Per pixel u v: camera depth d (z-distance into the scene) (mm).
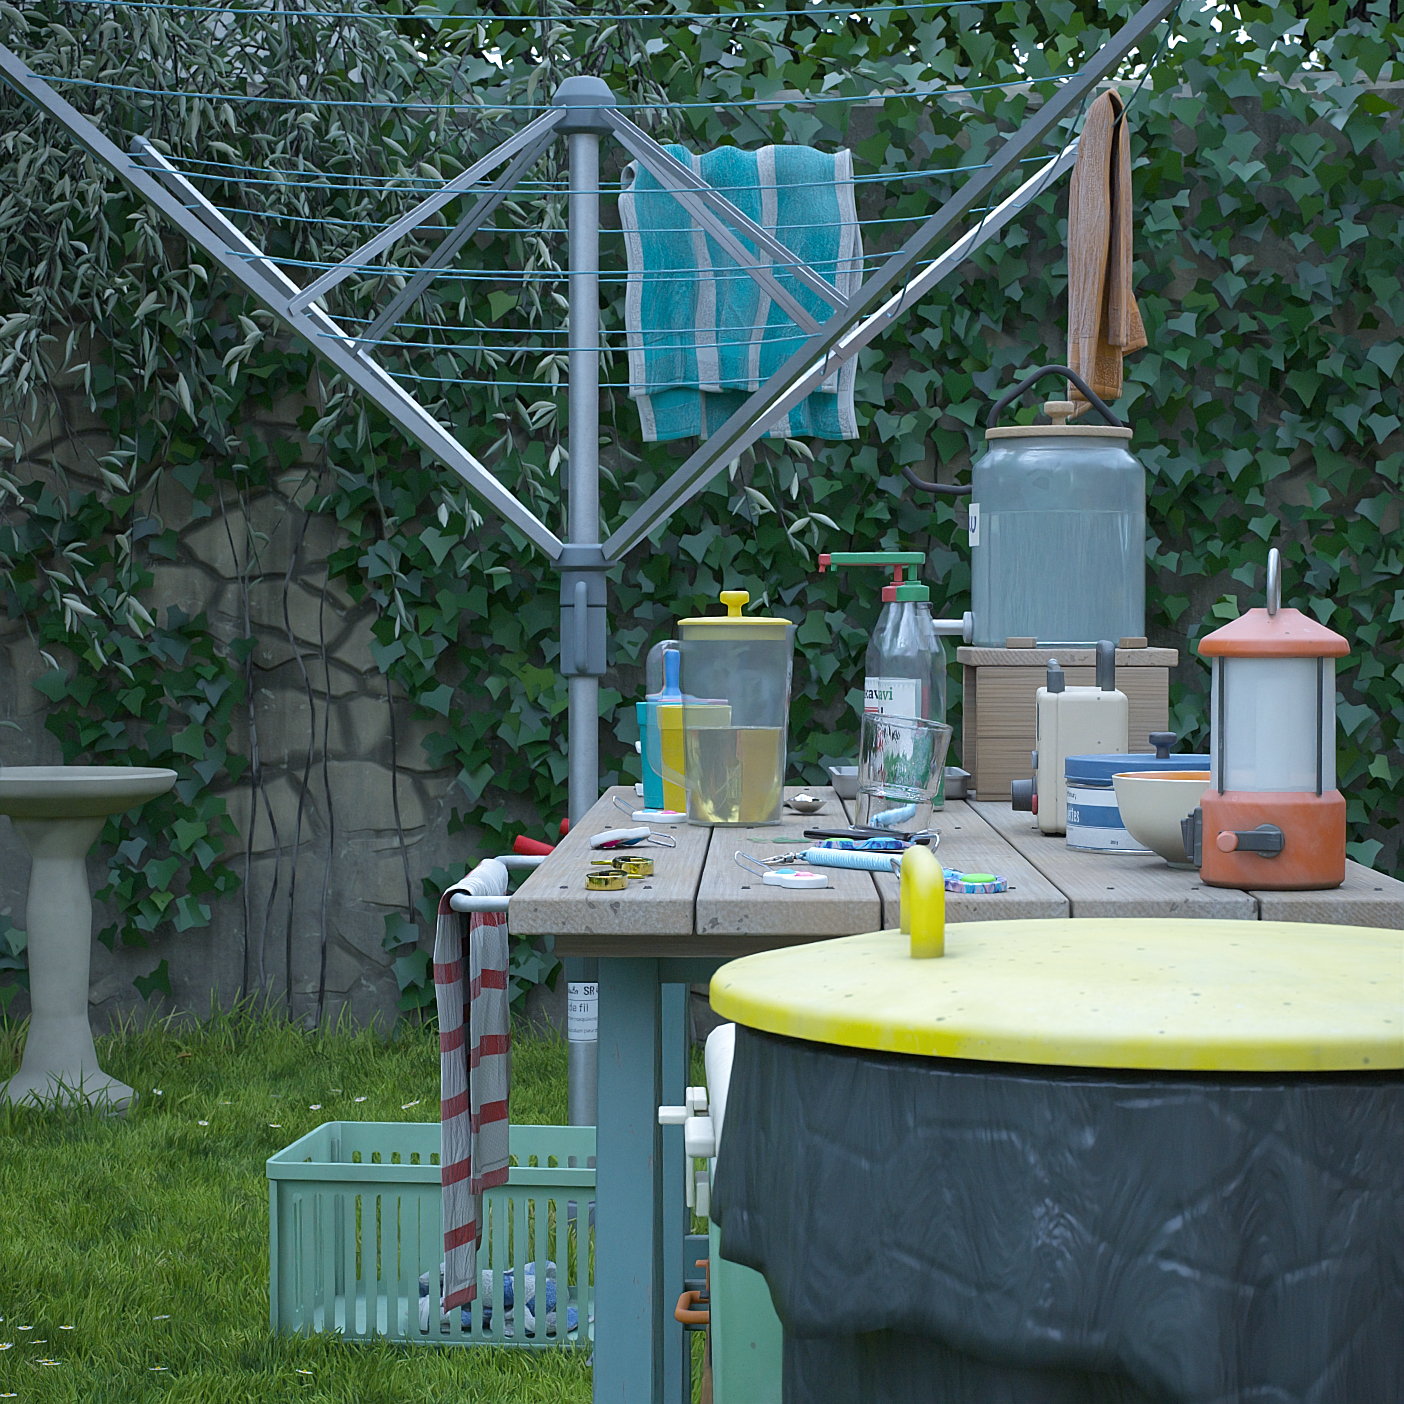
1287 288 7230
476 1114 2459
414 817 7440
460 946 2478
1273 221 7318
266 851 7451
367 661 7440
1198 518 7387
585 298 5057
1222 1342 1203
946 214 4532
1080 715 2909
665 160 4925
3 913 7471
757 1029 1352
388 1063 6861
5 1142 5948
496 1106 2513
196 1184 5626
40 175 6724
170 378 7424
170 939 7465
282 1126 6123
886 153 7201
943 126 7279
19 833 6311
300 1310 4503
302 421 7366
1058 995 1248
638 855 2701
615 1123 2493
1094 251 5229
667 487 4940
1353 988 1253
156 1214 5282
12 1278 4715
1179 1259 1204
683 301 5862
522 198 7148
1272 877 2352
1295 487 7385
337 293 7178
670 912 2298
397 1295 4340
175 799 7399
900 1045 1240
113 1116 6152
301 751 7447
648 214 5865
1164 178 7219
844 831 2901
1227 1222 1204
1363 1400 1207
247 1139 5944
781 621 3059
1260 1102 1205
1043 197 7208
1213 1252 1203
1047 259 7365
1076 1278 1213
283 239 7326
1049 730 2913
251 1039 7196
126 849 7357
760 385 5898
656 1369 2689
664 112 6902
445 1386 4153
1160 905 2293
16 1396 4004
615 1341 2460
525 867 2794
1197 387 7169
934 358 7257
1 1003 7379
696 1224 5147
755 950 2346
